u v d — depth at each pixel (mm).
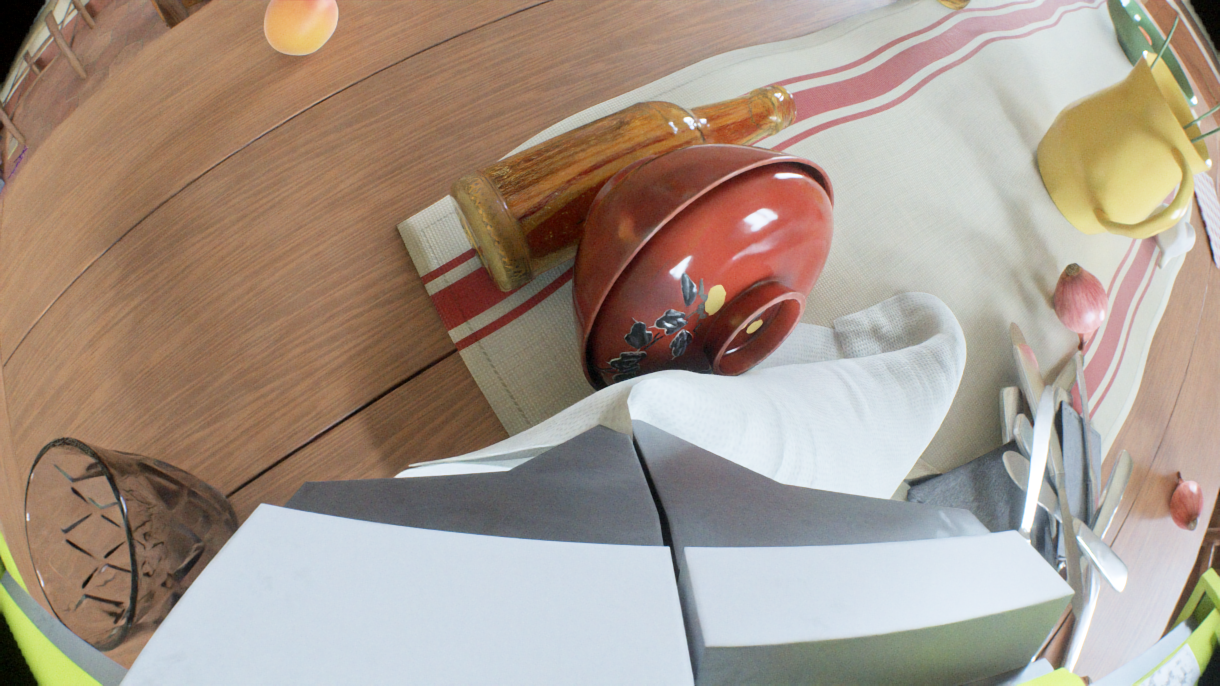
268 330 243
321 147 271
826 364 243
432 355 252
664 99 304
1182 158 203
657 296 168
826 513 53
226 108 269
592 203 220
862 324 283
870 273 295
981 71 368
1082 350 305
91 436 211
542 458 70
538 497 54
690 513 52
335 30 292
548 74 301
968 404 284
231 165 261
